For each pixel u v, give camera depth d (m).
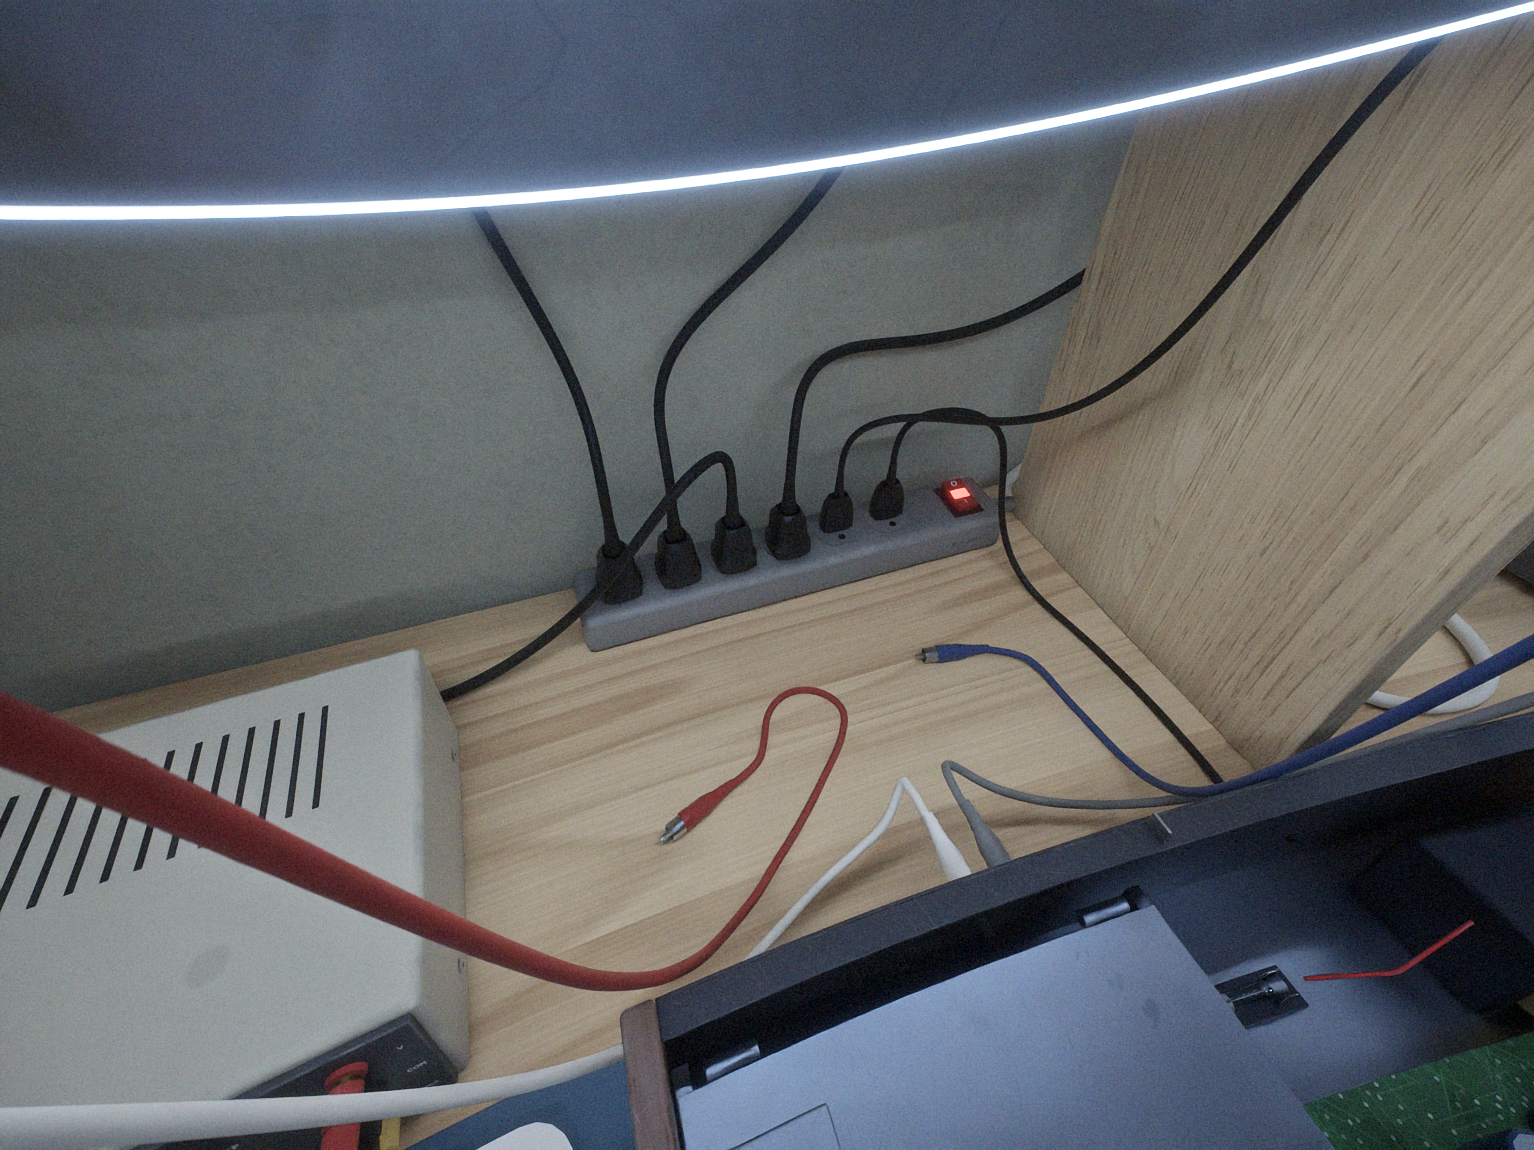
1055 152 0.460
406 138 0.093
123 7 0.082
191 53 0.085
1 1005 0.281
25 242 0.341
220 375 0.389
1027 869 0.278
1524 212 0.286
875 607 0.512
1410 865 0.340
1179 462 0.425
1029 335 0.541
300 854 0.094
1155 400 0.432
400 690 0.364
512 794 0.415
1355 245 0.330
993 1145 0.245
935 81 0.109
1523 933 0.313
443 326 0.403
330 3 0.085
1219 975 0.340
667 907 0.371
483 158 0.097
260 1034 0.268
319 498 0.444
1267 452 0.378
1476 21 0.164
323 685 0.367
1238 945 0.349
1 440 0.384
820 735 0.439
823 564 0.501
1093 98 0.119
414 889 0.298
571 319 0.422
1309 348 0.352
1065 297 0.531
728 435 0.507
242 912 0.296
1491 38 0.288
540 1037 0.337
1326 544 0.362
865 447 0.557
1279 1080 0.261
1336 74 0.329
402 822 0.317
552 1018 0.341
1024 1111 0.251
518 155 0.097
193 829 0.082
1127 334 0.442
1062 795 0.414
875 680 0.467
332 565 0.474
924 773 0.422
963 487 0.543
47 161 0.087
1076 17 0.111
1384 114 0.316
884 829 0.357
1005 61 0.111
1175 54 0.120
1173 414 0.423
